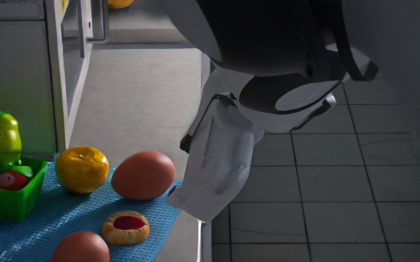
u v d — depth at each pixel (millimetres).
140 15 1892
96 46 1858
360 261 2637
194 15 474
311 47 454
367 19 444
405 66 426
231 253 2677
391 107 3418
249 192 2948
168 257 1148
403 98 440
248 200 2909
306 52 466
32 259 1146
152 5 1937
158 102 1499
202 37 483
